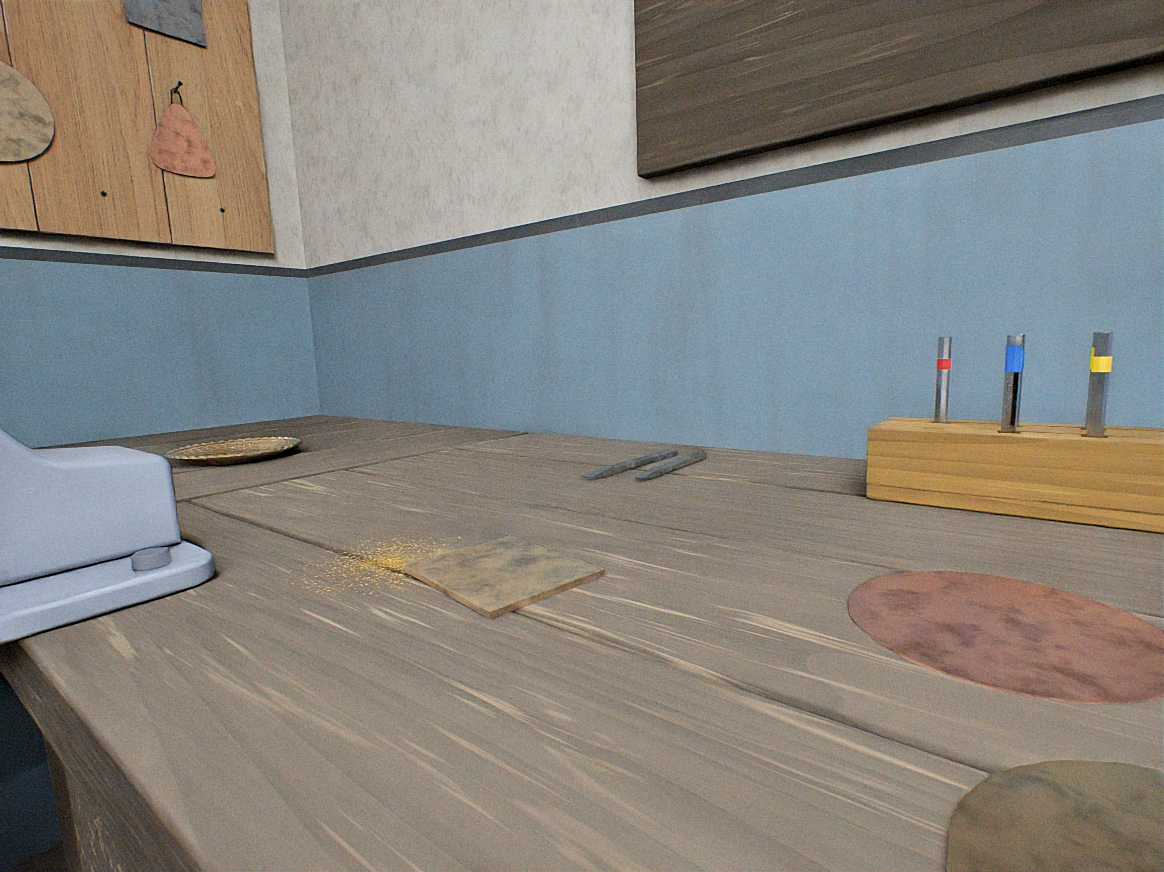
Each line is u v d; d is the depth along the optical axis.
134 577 0.318
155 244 1.039
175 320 1.070
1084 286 0.505
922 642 0.249
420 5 0.935
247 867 0.153
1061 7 0.474
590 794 0.173
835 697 0.215
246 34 1.109
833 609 0.284
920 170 0.564
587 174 0.791
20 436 0.920
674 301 0.740
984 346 0.553
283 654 0.261
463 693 0.226
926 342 0.581
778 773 0.179
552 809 0.168
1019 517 0.414
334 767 0.188
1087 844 0.149
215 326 1.120
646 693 0.222
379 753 0.194
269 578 0.350
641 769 0.183
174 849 0.169
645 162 0.713
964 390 0.568
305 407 1.264
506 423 0.948
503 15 0.839
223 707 0.223
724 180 0.680
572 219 0.816
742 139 0.640
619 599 0.303
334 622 0.290
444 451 0.766
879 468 0.464
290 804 0.173
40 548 0.319
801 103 0.599
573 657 0.250
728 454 0.676
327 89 1.113
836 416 0.642
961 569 0.327
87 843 0.311
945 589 0.299
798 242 0.640
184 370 1.086
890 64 0.549
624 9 0.726
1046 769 0.175
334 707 0.220
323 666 0.249
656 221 0.739
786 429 0.677
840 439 0.643
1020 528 0.391
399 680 0.237
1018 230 0.526
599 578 0.331
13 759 0.939
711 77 0.651
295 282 1.230
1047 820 0.157
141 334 1.032
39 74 0.894
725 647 0.252
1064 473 0.395
